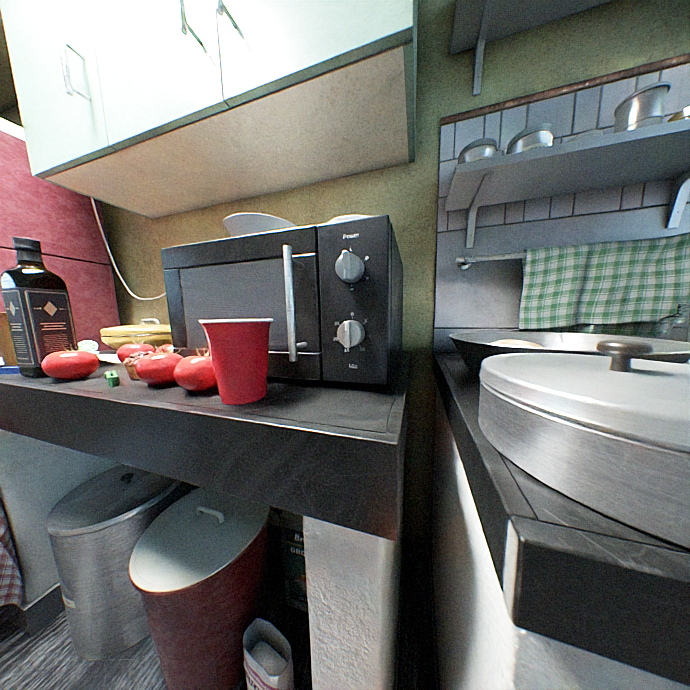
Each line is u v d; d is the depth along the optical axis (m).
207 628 0.470
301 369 0.364
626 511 0.119
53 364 0.406
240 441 0.258
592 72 0.517
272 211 0.807
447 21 0.585
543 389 0.146
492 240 0.611
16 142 0.740
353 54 0.382
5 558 0.602
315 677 0.313
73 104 0.591
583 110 0.524
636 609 0.103
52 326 0.457
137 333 0.736
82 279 0.893
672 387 0.139
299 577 0.657
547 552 0.111
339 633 0.289
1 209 0.716
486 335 0.580
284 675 0.440
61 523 0.543
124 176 0.694
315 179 0.724
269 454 0.247
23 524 0.611
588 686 0.141
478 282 0.634
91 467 0.738
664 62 0.475
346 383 0.385
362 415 0.260
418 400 0.737
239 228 0.485
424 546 0.789
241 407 0.289
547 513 0.129
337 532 0.271
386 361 0.320
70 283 0.862
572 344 0.491
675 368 0.187
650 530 0.113
